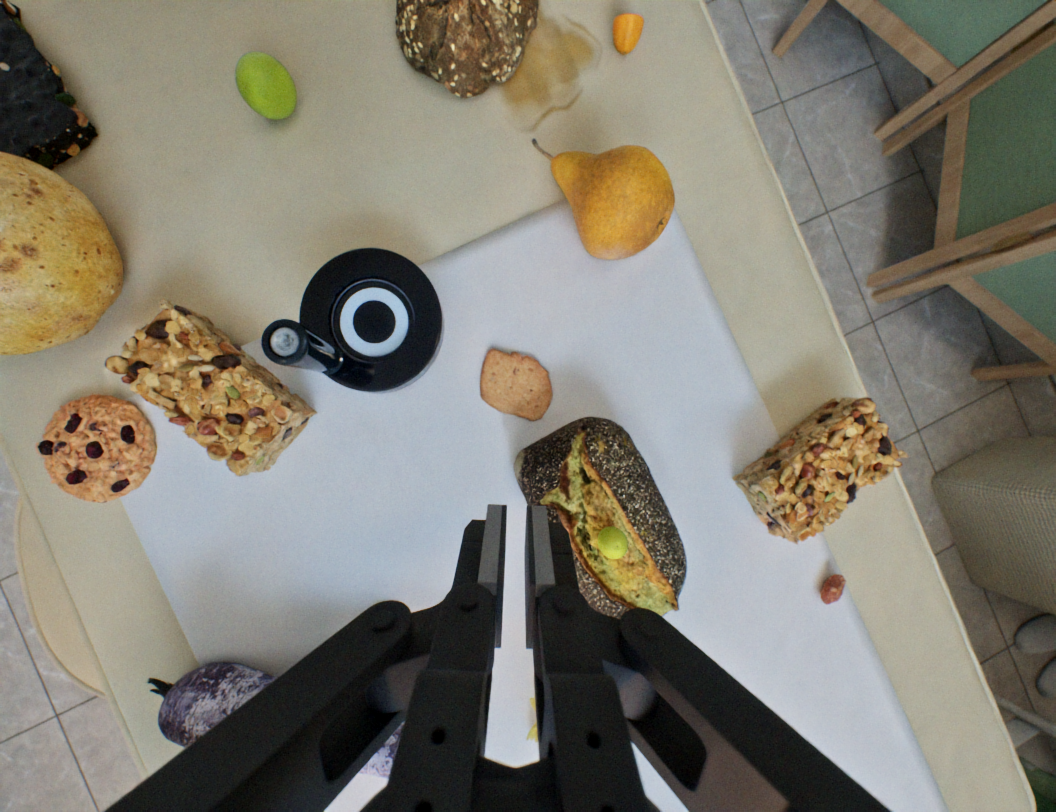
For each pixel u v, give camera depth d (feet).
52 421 0.890
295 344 0.674
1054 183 2.449
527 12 0.987
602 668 0.248
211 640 0.924
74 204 0.788
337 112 0.994
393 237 0.996
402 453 0.976
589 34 1.052
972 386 3.668
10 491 2.925
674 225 1.058
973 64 2.919
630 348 1.037
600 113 1.055
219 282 0.954
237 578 0.934
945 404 3.637
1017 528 3.068
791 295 1.089
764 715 0.226
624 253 0.919
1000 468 3.261
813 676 1.055
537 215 1.025
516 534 0.996
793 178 3.570
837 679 1.061
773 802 0.196
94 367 0.925
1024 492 2.945
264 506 0.944
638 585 0.858
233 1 0.980
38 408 0.914
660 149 1.067
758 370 1.073
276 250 0.969
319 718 0.219
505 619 0.987
